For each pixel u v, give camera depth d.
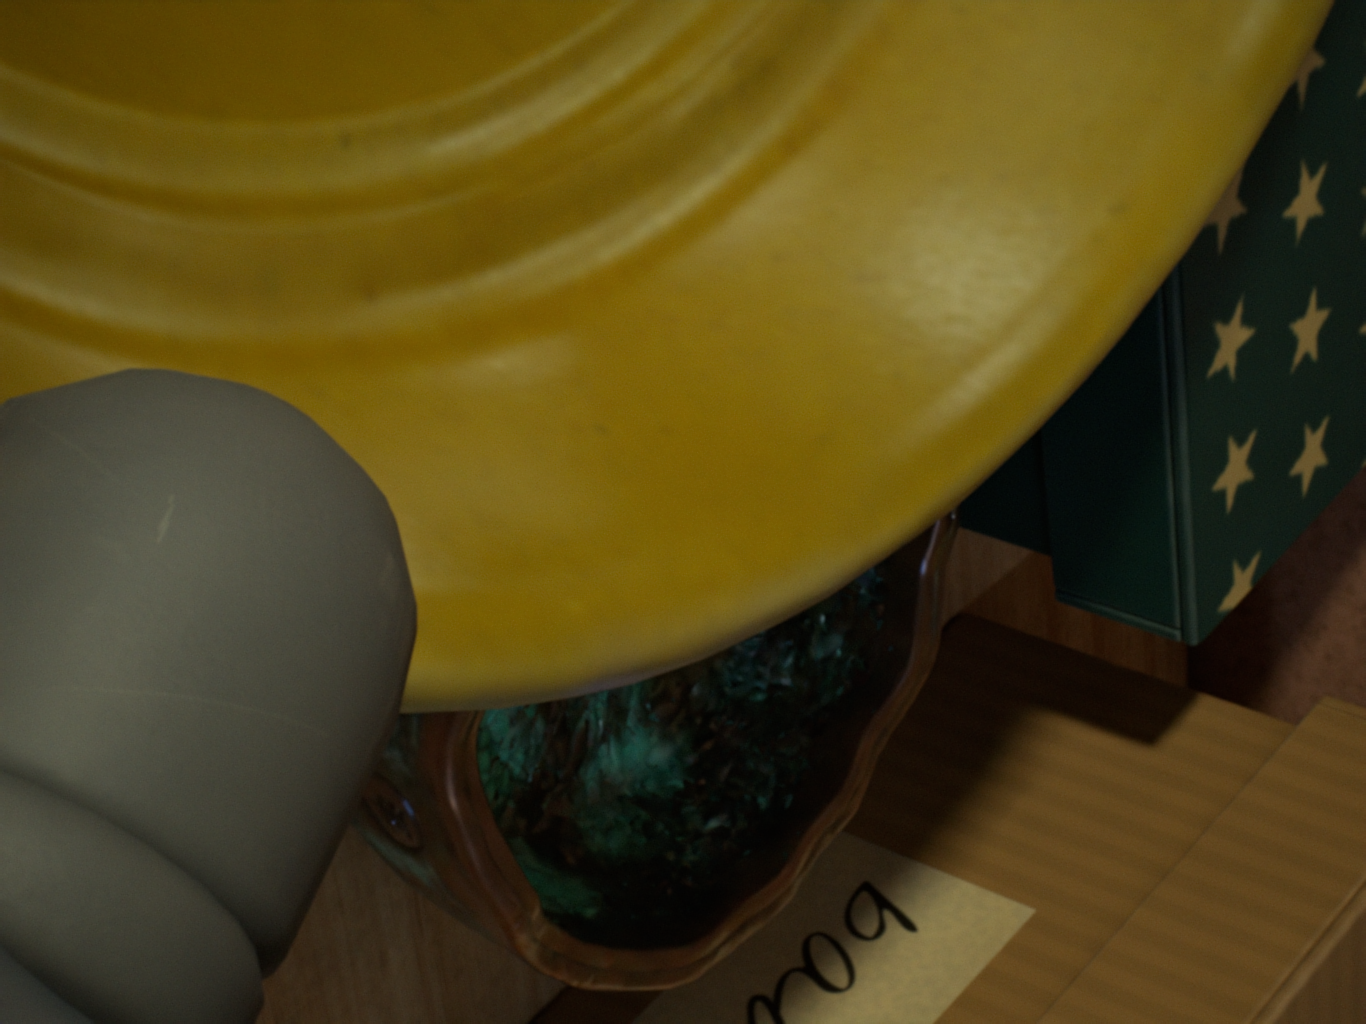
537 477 0.314
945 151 0.372
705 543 0.314
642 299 0.348
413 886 0.469
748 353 0.346
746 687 0.532
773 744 0.526
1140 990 0.513
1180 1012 0.508
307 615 0.098
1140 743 0.574
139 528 0.096
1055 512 0.523
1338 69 0.501
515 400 0.325
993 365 0.351
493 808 0.496
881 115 0.374
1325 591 0.687
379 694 0.101
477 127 0.345
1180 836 0.551
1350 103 0.508
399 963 0.498
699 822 0.518
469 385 0.324
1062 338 0.356
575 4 0.359
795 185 0.366
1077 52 0.379
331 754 0.099
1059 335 0.356
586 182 0.349
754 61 0.369
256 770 0.096
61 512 0.097
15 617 0.095
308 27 0.343
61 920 0.091
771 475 0.329
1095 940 0.531
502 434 0.319
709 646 0.310
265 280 0.310
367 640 0.100
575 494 0.314
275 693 0.097
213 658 0.095
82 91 0.299
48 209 0.285
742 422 0.336
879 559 0.333
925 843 0.558
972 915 0.540
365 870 0.484
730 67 0.365
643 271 0.351
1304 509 0.540
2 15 0.305
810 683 0.528
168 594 0.096
